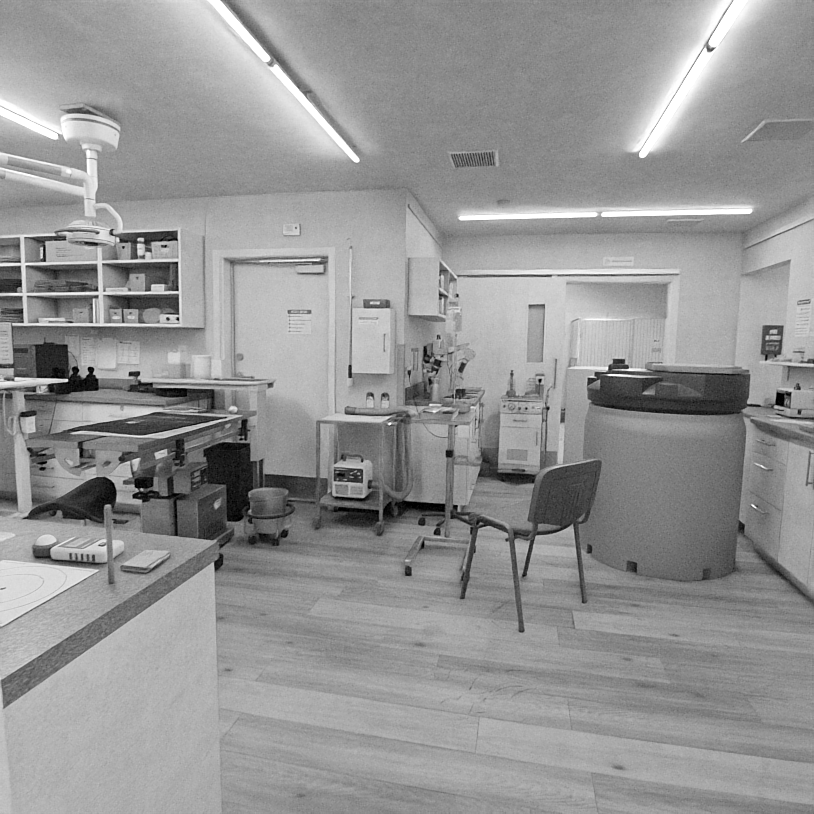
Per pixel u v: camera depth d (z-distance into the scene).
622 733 1.879
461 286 5.824
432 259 4.144
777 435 3.251
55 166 2.545
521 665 2.285
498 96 2.517
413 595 2.918
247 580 3.062
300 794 1.600
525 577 3.168
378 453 4.272
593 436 3.456
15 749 0.691
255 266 4.493
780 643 2.467
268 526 3.576
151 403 3.926
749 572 3.268
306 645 2.412
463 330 5.865
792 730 1.890
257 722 1.908
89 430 2.847
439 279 4.516
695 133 2.885
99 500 2.722
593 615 2.724
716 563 3.161
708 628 2.602
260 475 4.087
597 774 1.693
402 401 4.187
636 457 3.181
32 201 4.541
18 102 2.621
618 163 3.398
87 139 2.702
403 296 4.109
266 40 2.071
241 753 1.759
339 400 4.298
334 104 2.634
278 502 3.574
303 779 1.658
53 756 0.752
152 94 2.539
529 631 2.563
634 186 3.875
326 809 1.549
